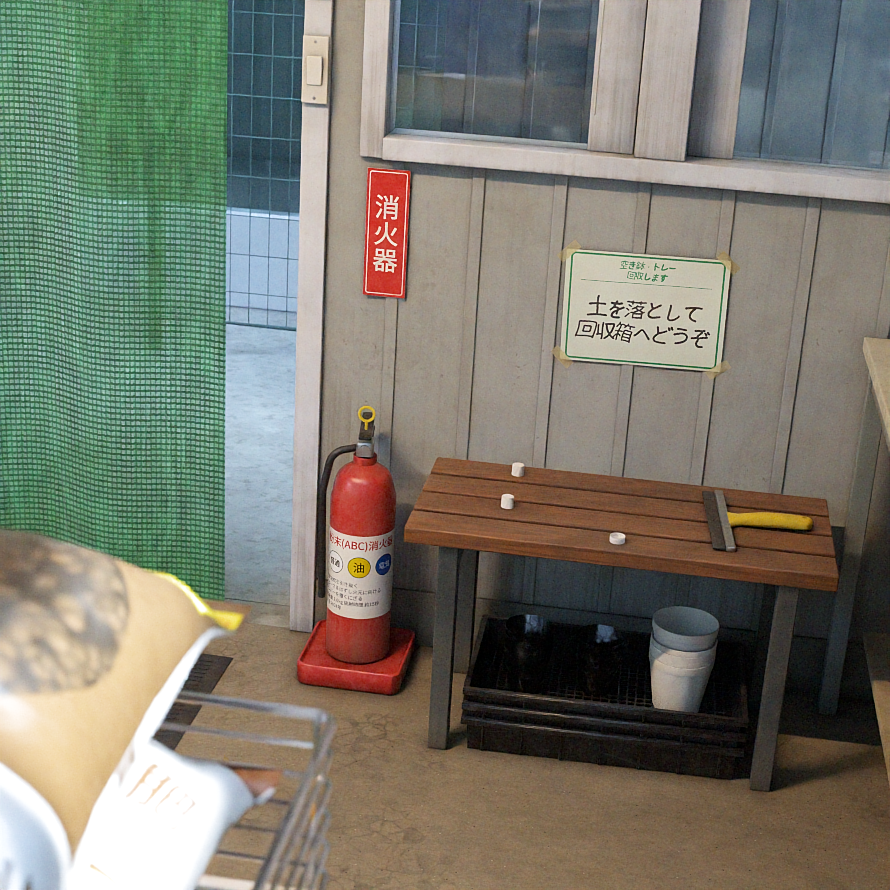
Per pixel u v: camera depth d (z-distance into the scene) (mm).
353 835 2612
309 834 974
